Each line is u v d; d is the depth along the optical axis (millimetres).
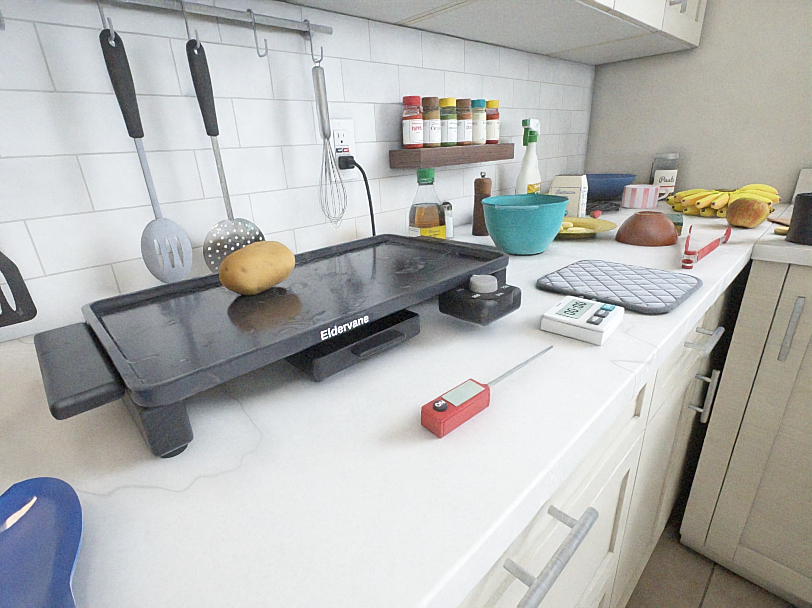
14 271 481
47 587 211
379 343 402
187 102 623
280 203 764
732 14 1185
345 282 518
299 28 676
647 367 422
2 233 516
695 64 1275
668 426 828
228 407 375
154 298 496
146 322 425
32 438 347
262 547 240
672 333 471
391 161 913
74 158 547
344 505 265
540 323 511
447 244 646
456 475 284
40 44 501
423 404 364
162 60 589
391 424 340
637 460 650
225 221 640
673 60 1311
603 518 610
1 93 488
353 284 509
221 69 644
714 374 847
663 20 1024
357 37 795
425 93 947
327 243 856
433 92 964
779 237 845
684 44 1212
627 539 756
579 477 474
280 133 733
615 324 477
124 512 269
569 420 333
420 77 926
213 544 243
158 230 575
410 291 445
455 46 979
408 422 341
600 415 344
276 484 285
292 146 754
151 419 295
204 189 667
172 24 587
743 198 927
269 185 741
